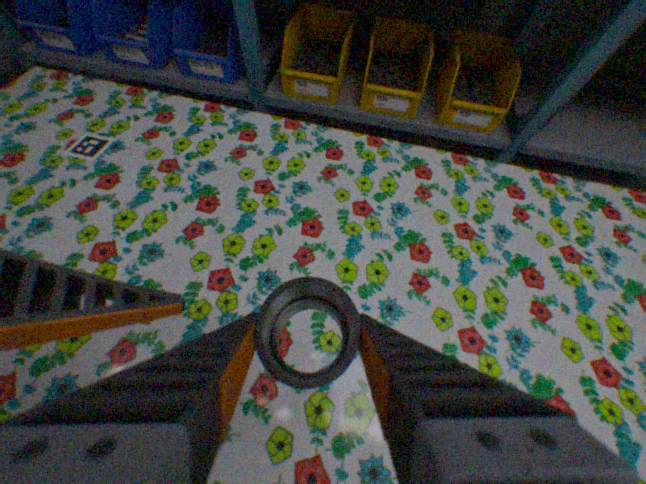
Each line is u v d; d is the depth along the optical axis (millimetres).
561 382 372
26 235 425
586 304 436
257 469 301
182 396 64
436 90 756
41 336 94
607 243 504
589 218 533
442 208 518
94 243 427
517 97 782
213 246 440
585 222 527
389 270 441
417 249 466
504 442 54
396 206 512
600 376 380
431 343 386
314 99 698
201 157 540
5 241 417
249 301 398
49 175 489
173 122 587
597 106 789
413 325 398
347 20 726
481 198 539
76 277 100
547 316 420
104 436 51
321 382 104
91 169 503
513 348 391
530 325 411
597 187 581
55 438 50
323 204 502
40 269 97
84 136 545
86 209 458
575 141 693
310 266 434
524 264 467
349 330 126
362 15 847
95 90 624
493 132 687
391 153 588
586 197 563
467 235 489
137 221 453
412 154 592
